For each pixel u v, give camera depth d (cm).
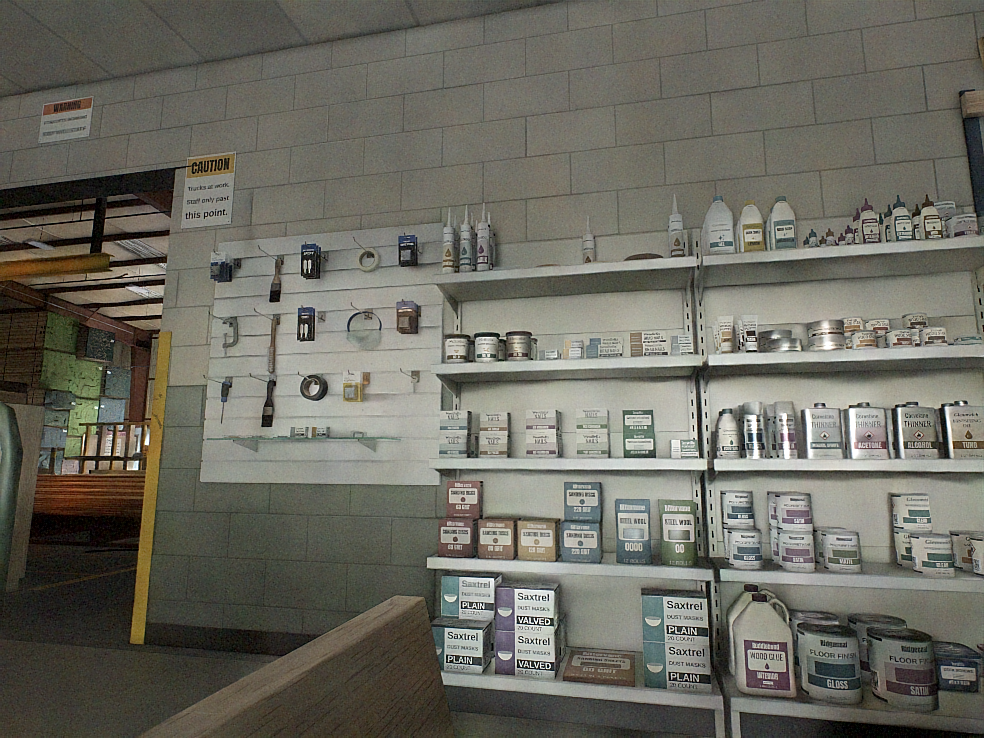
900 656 181.9
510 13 296.6
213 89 332.1
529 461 223.1
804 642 191.8
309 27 308.6
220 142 325.2
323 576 273.0
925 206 210.2
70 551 581.9
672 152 266.7
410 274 284.6
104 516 617.0
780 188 253.5
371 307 286.6
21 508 410.1
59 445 1929.1
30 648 281.3
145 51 327.1
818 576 195.6
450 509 239.8
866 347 206.9
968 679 191.9
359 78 311.1
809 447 205.0
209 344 306.6
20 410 411.8
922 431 198.6
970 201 236.0
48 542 630.1
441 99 297.9
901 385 226.8
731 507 221.4
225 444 293.1
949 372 223.8
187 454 299.4
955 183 238.2
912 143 244.3
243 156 320.2
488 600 228.7
